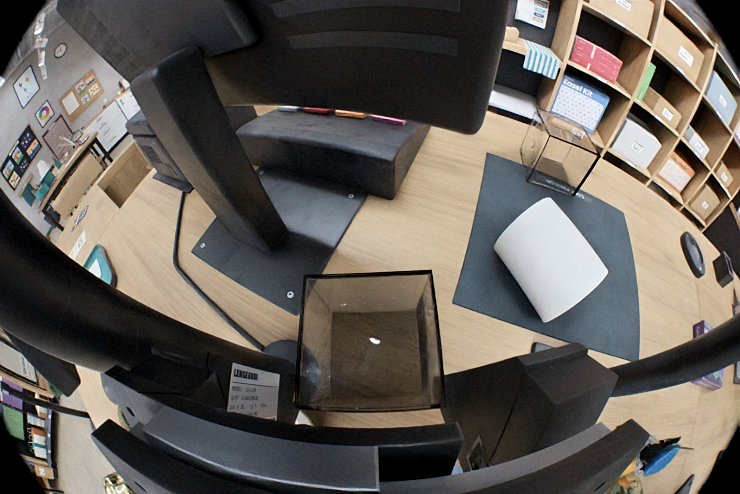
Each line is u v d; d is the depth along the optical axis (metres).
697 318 0.130
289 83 0.121
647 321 0.160
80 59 1.224
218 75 0.124
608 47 0.679
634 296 0.177
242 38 0.080
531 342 0.178
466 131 0.112
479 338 0.186
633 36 0.417
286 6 0.067
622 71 0.667
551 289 0.148
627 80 0.640
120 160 0.478
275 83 0.124
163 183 0.336
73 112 1.729
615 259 0.205
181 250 0.253
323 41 0.085
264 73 0.116
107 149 2.732
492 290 0.204
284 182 0.288
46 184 0.694
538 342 0.171
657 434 0.082
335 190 0.273
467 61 0.073
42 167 0.741
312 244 0.237
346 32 0.077
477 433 0.066
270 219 0.211
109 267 0.232
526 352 0.174
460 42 0.066
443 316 0.199
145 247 0.262
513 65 1.205
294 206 0.265
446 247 0.233
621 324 0.166
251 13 0.072
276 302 0.208
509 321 0.188
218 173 0.141
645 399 0.115
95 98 2.115
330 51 0.091
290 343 0.191
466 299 0.202
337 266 0.230
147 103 0.091
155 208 0.303
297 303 0.207
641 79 0.517
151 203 0.311
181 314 0.209
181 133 0.107
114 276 0.229
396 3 0.058
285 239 0.243
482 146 0.316
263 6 0.067
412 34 0.070
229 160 0.145
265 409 0.071
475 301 0.200
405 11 0.061
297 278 0.219
